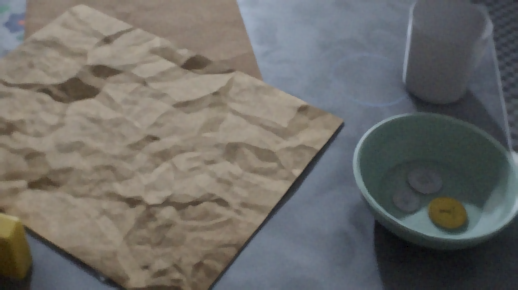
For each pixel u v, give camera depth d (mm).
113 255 422
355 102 535
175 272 418
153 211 448
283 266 427
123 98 520
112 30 578
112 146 485
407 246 441
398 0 637
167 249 429
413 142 487
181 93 527
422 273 427
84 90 525
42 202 447
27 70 538
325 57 572
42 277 411
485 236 410
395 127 479
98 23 584
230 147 490
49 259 421
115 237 432
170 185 463
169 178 467
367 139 464
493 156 468
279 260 430
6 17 589
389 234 447
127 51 559
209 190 462
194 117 509
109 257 421
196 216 447
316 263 429
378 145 475
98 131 495
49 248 426
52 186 457
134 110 512
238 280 418
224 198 458
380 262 432
